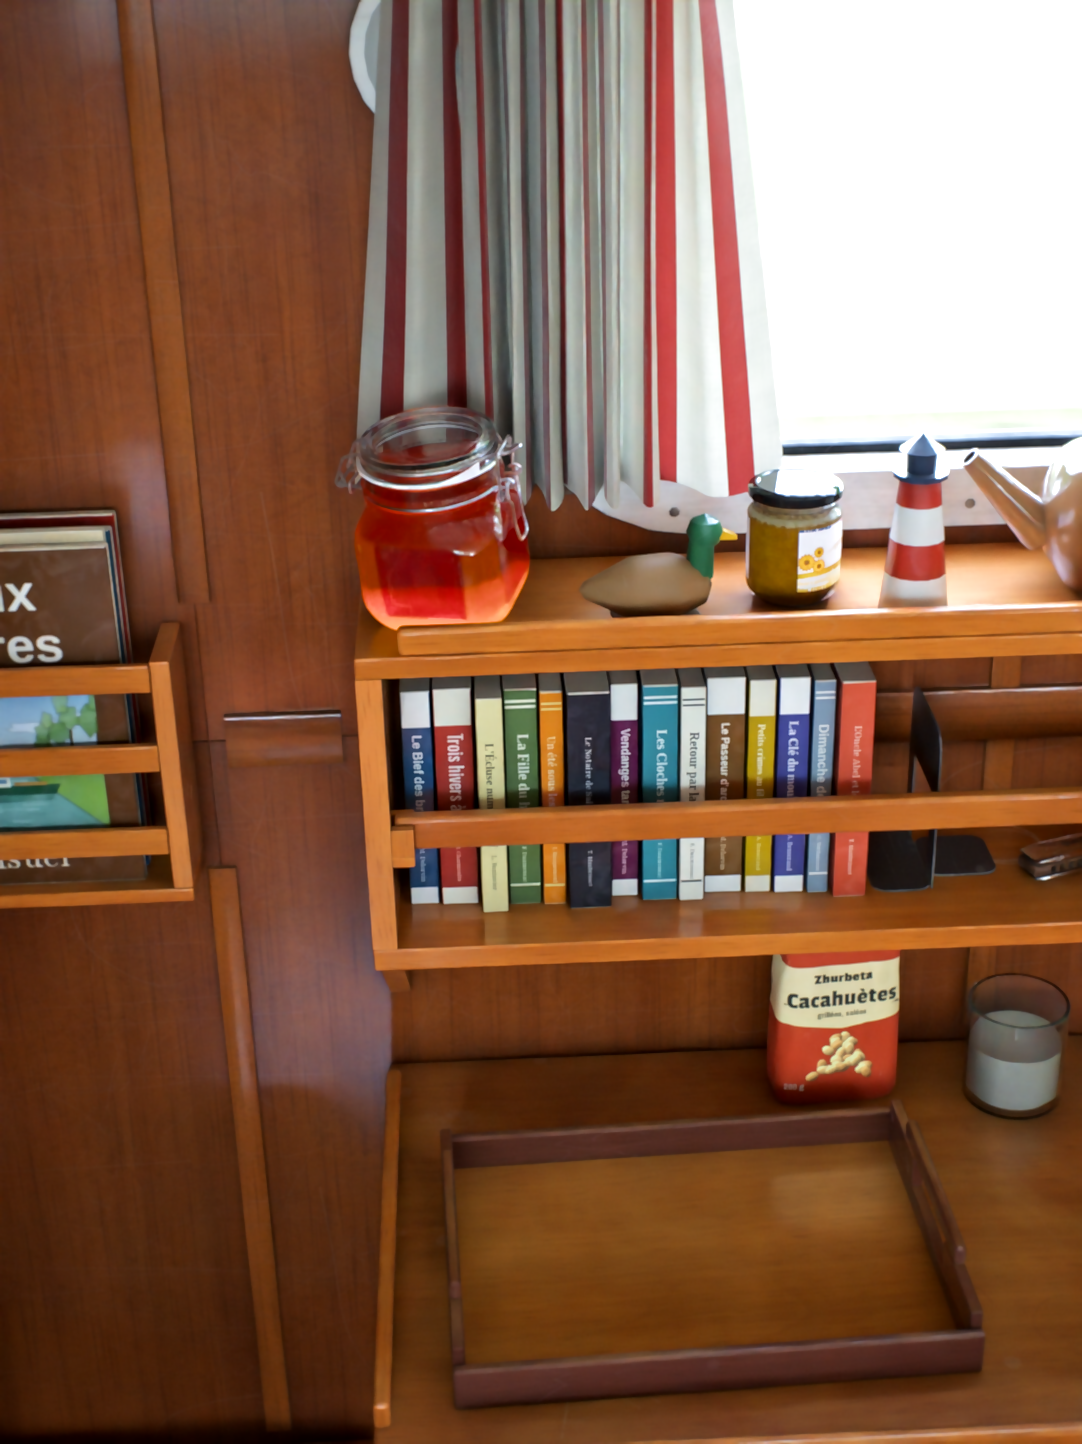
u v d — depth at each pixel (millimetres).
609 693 1482
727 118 1394
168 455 1521
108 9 1389
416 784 1524
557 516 1559
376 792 1455
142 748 1543
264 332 1489
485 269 1413
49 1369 1897
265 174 1441
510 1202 1586
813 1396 1406
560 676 1512
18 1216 1821
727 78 1385
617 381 1452
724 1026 1765
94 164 1433
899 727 1641
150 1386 1911
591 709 1486
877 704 1632
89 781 1570
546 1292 1495
